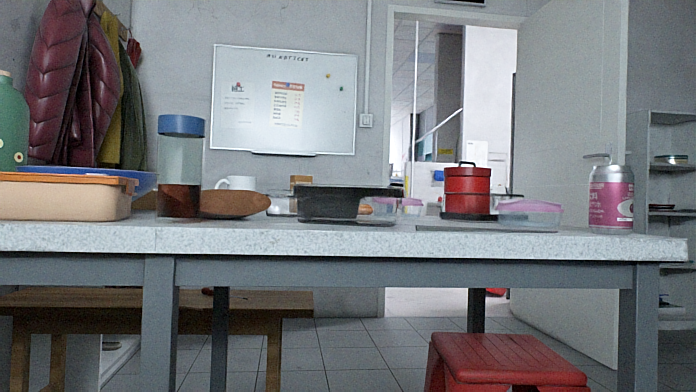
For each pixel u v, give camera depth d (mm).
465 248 649
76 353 1709
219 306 1221
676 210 3045
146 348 607
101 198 636
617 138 2144
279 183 2869
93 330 1291
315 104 2893
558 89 2626
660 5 3257
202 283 627
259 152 2787
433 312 3121
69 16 1636
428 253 641
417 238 639
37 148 1576
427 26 7232
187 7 2806
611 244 681
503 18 3086
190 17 2807
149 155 2764
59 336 1464
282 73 2867
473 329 1318
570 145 2496
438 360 1059
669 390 1919
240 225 672
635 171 2936
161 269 611
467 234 650
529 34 2975
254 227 640
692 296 3022
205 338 2401
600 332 2213
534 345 1054
